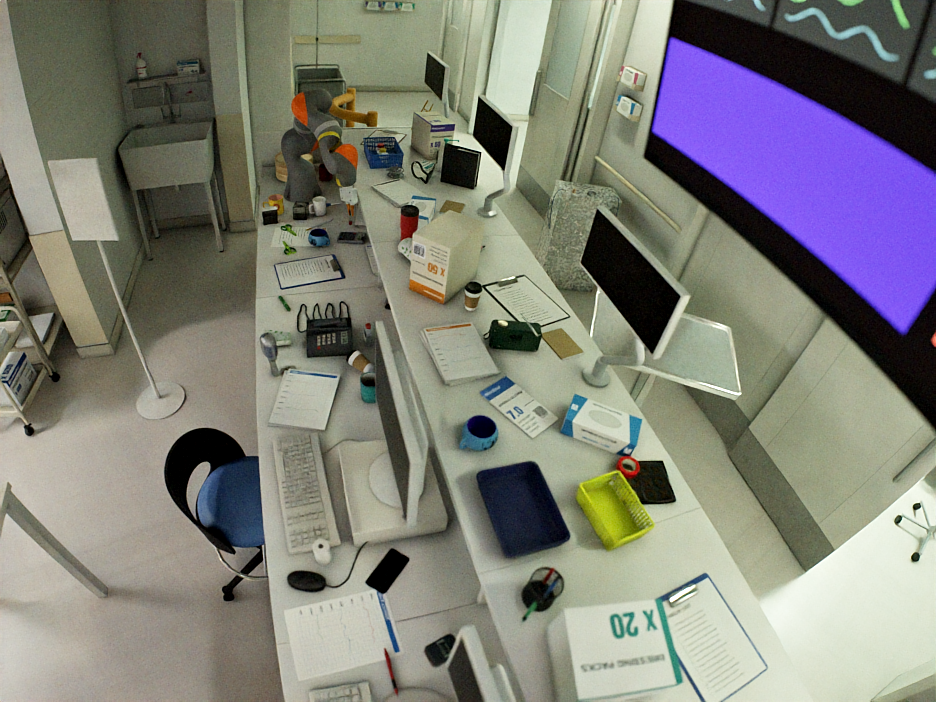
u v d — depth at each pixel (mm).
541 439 1563
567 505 1400
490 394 1664
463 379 1690
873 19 411
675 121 816
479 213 2564
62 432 2424
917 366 484
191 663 1757
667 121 836
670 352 2157
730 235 2793
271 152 3250
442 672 1242
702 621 1170
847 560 2475
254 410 2772
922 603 2261
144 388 2754
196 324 3208
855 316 564
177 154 3152
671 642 981
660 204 3409
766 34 569
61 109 2137
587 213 3556
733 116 683
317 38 6110
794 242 639
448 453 1481
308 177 2895
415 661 1255
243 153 3626
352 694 1147
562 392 1722
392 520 1467
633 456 1557
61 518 2072
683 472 2846
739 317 2822
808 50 515
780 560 2458
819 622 2188
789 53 545
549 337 1916
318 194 3008
